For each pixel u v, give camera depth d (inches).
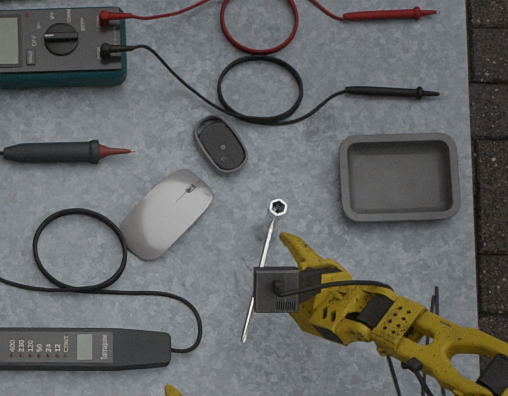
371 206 65.15
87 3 67.11
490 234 97.37
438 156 65.44
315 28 66.75
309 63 66.47
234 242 65.13
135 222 64.68
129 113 66.20
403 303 55.68
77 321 64.63
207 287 64.80
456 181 64.55
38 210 65.51
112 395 64.06
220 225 65.27
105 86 66.43
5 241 65.29
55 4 67.13
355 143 65.00
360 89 65.74
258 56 66.10
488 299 96.67
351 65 66.43
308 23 66.79
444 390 63.80
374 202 65.18
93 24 65.09
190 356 64.30
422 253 64.92
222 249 65.08
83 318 64.65
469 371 64.00
